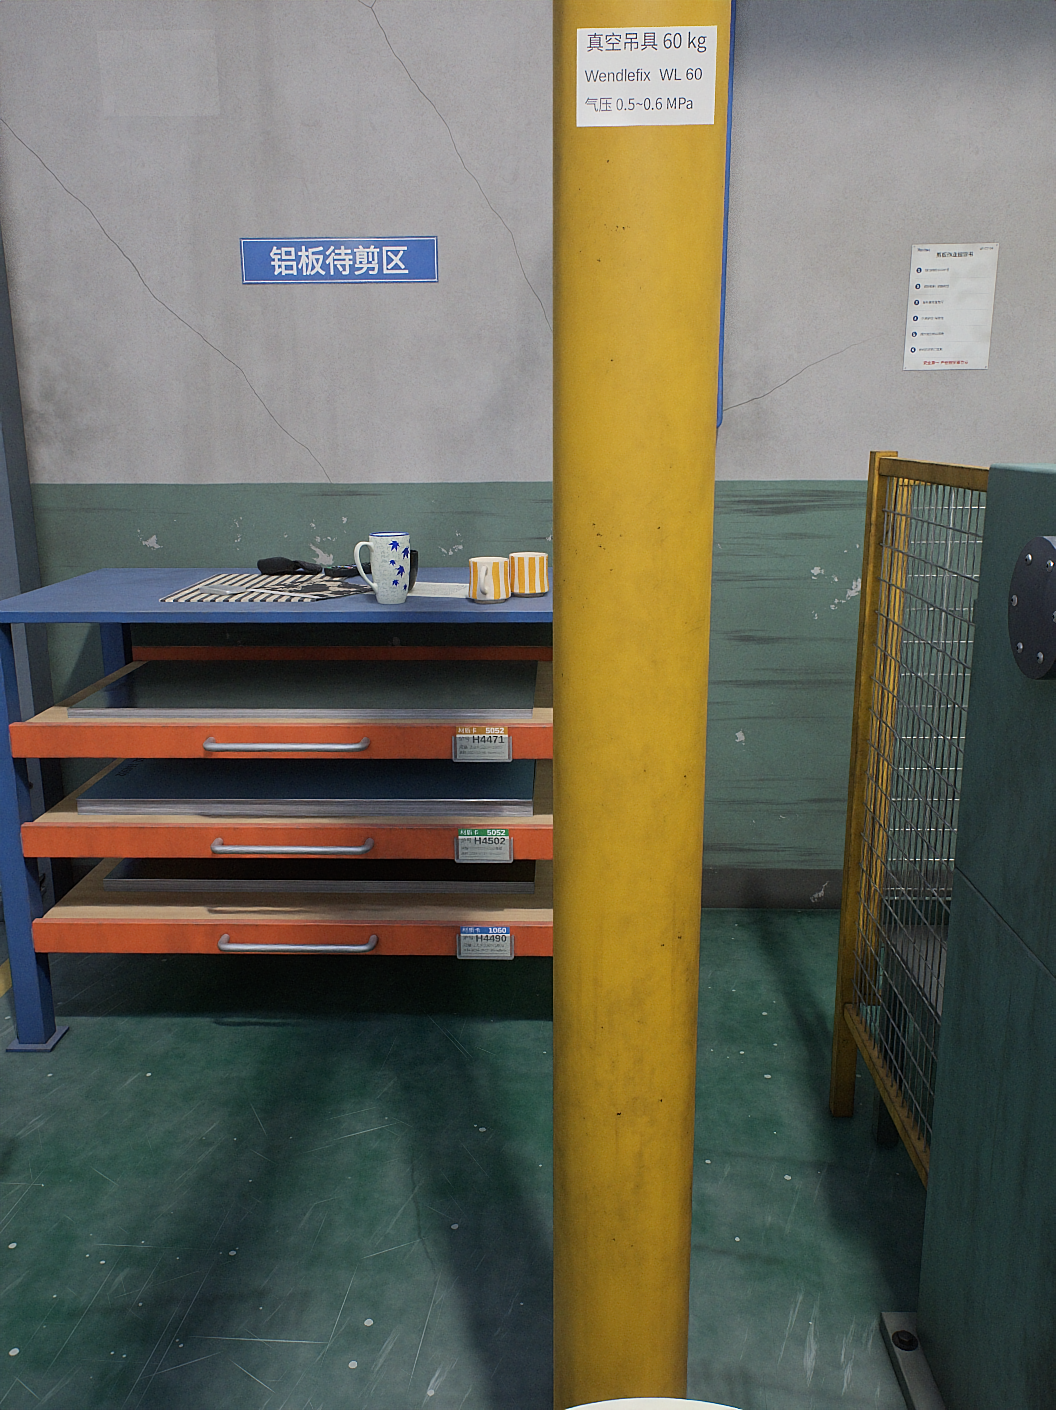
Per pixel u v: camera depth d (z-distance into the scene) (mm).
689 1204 1228
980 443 2987
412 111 2846
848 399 2972
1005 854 1382
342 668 2882
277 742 2394
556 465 1056
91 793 2582
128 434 3055
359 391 3009
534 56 2808
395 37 2809
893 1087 1979
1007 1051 1377
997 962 1407
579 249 981
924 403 2968
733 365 2961
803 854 3269
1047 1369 1270
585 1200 1192
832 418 2984
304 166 2885
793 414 2985
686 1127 1191
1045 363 2935
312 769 2747
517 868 2739
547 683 2801
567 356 1014
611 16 925
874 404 2973
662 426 996
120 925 2505
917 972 1832
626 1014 1127
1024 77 2784
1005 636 1382
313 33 2813
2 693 2412
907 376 2954
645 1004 1125
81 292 2974
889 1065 2204
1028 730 1314
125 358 3009
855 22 2768
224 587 2572
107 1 2813
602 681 1055
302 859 2805
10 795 2465
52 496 3101
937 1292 1637
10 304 2988
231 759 2834
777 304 2923
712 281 996
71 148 2894
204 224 2925
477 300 2945
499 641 3153
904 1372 1671
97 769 3281
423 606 2398
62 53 2844
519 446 3028
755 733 3190
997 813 1407
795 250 2892
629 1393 1231
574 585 1052
